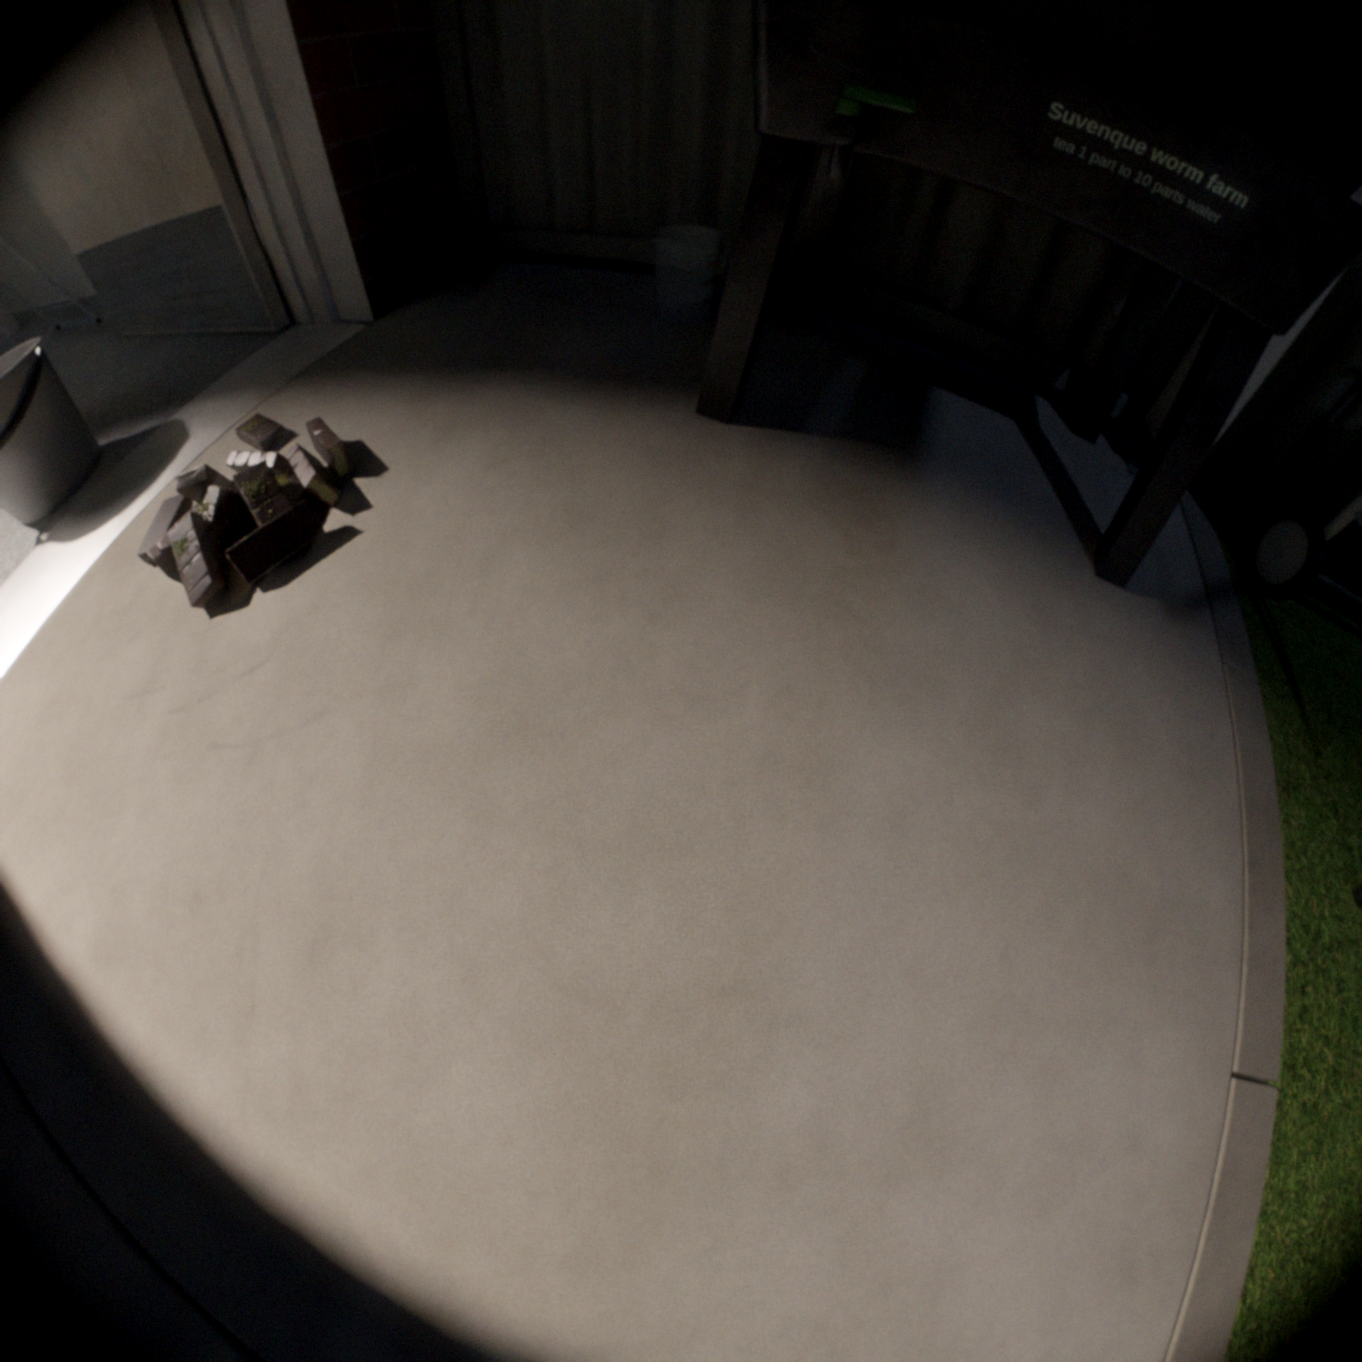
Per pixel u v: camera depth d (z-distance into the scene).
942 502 0.583
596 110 0.605
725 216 0.736
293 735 0.408
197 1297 0.175
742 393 0.620
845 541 0.538
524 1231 0.246
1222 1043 0.293
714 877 0.376
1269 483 0.603
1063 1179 0.257
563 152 0.689
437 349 0.731
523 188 0.767
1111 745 0.438
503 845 0.379
